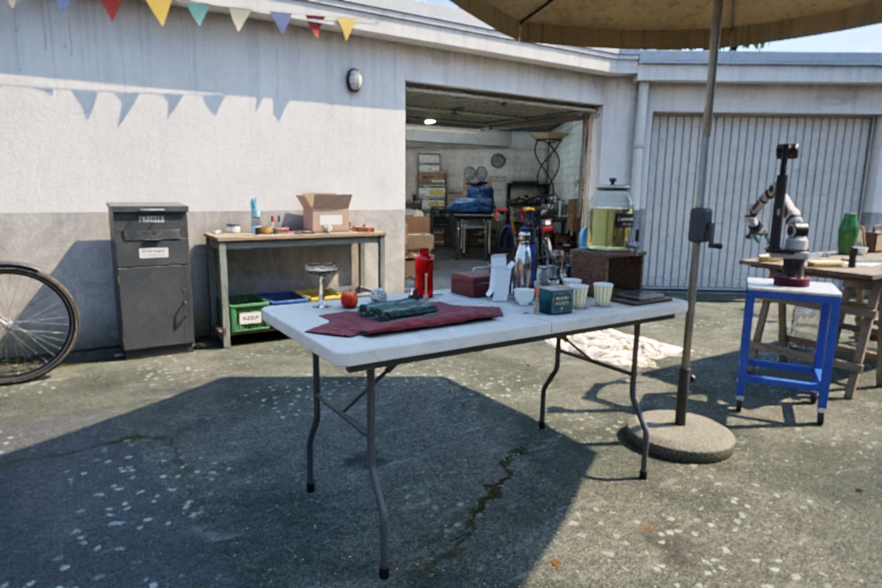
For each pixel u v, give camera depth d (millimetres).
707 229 2616
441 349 1748
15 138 3805
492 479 2438
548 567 1878
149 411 3101
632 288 2529
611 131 6618
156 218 3918
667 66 6281
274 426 2935
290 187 4819
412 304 1992
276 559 1897
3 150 3782
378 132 5163
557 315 2081
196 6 4050
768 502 2292
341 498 2272
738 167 6796
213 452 2642
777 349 3791
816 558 1946
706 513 2207
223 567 1853
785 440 2866
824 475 2518
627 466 2571
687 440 2653
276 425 2948
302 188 4875
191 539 1996
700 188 2613
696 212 2621
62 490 2298
